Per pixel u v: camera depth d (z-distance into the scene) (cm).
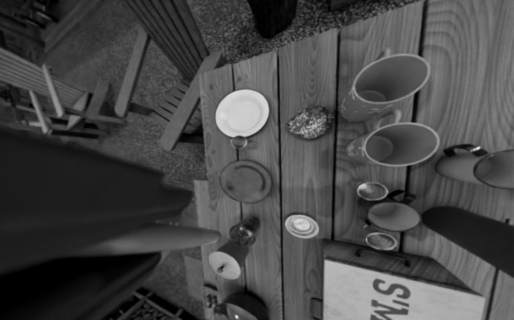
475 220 22.9
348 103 26.8
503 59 24.0
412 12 27.3
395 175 31.7
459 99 26.5
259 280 50.7
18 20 275.2
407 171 31.7
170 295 211.4
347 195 36.0
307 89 36.2
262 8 87.0
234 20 115.9
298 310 46.1
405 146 26.8
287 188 41.9
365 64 31.1
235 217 50.9
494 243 19.0
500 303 49.1
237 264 41.0
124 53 175.8
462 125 26.8
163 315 197.7
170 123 82.5
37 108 164.6
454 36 25.7
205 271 107.3
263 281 50.1
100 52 195.5
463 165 23.4
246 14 111.5
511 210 37.7
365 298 28.7
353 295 29.6
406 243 32.6
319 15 93.2
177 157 164.5
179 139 84.1
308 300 44.2
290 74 37.3
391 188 32.3
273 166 42.7
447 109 27.2
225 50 122.6
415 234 31.7
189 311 197.9
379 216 33.0
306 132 34.5
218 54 64.4
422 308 25.3
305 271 43.3
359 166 34.1
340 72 33.1
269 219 45.7
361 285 28.7
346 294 30.1
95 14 188.0
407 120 29.7
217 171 51.2
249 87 42.2
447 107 27.2
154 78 161.3
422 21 27.8
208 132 50.4
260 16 92.8
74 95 175.3
